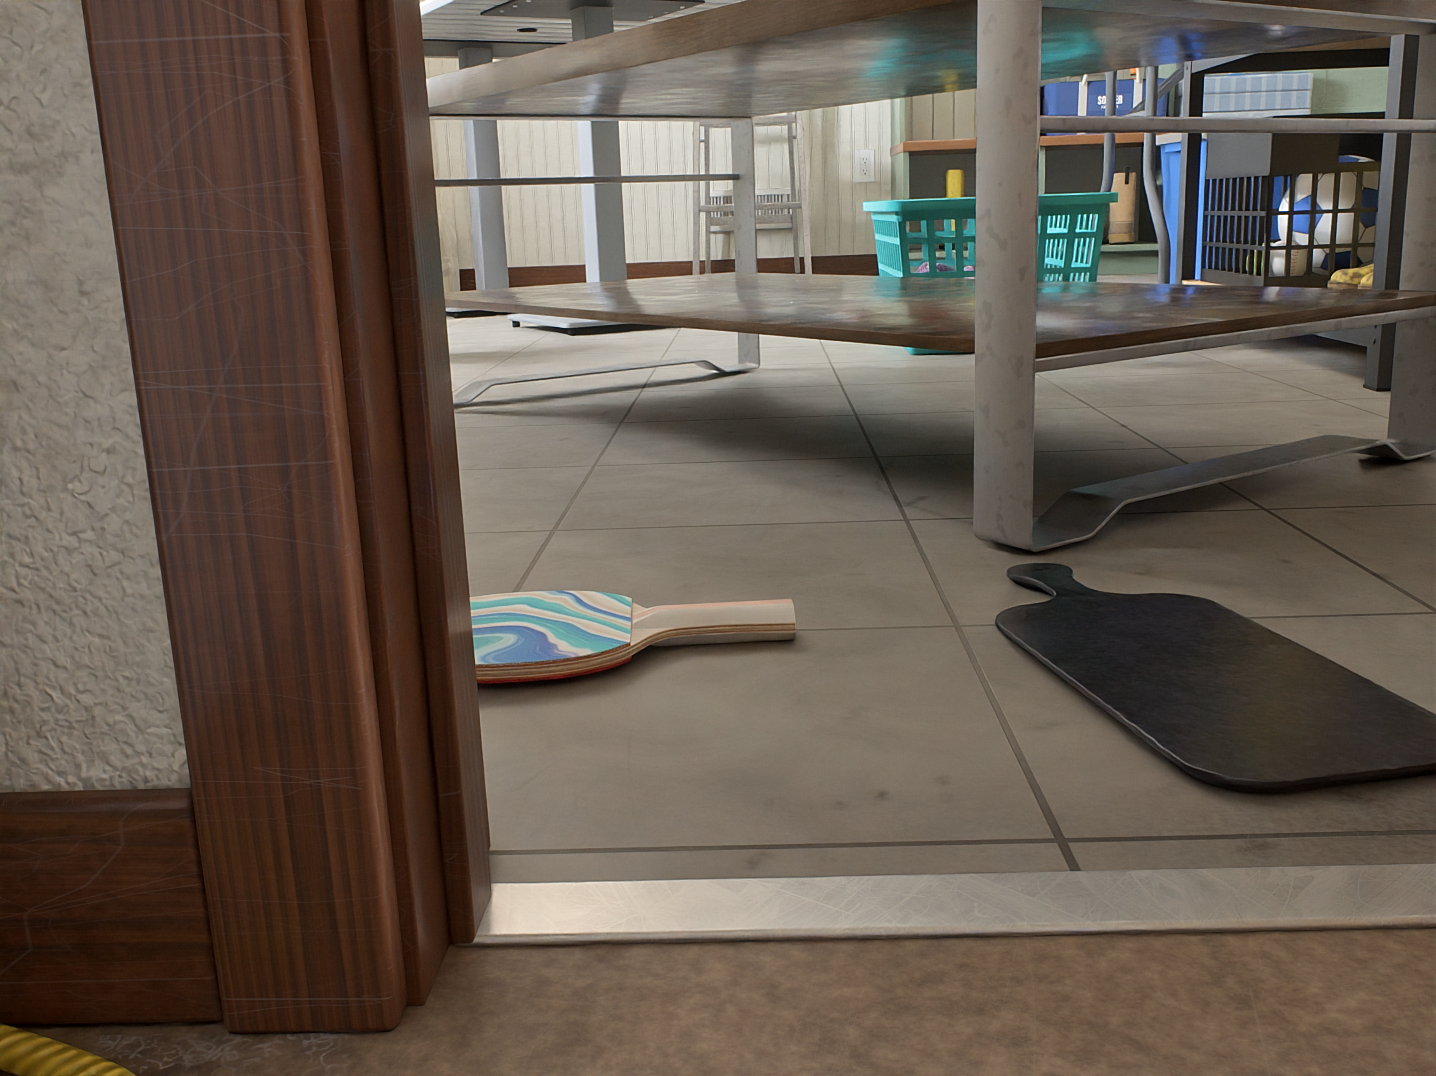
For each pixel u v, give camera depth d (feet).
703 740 2.297
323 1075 1.431
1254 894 1.702
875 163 16.205
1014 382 3.305
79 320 1.374
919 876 1.779
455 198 16.421
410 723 1.523
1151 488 3.669
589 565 3.469
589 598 2.954
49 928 1.496
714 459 4.874
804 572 3.326
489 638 2.699
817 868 1.838
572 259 16.561
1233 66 8.332
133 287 1.306
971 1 3.265
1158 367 6.980
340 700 1.403
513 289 6.540
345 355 1.373
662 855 1.892
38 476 1.414
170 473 1.349
